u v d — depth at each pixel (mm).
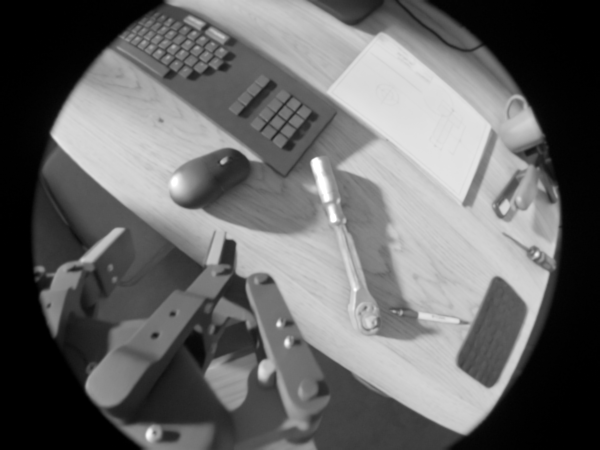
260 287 92
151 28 305
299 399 56
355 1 395
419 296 348
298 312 311
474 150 400
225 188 289
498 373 356
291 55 363
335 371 1032
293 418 56
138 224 537
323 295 320
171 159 306
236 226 311
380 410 1045
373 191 356
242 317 100
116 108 300
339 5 385
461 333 354
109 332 65
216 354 951
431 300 351
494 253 388
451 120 399
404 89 387
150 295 933
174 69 306
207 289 88
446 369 341
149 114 308
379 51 390
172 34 308
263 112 319
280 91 329
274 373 62
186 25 316
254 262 309
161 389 53
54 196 513
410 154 369
